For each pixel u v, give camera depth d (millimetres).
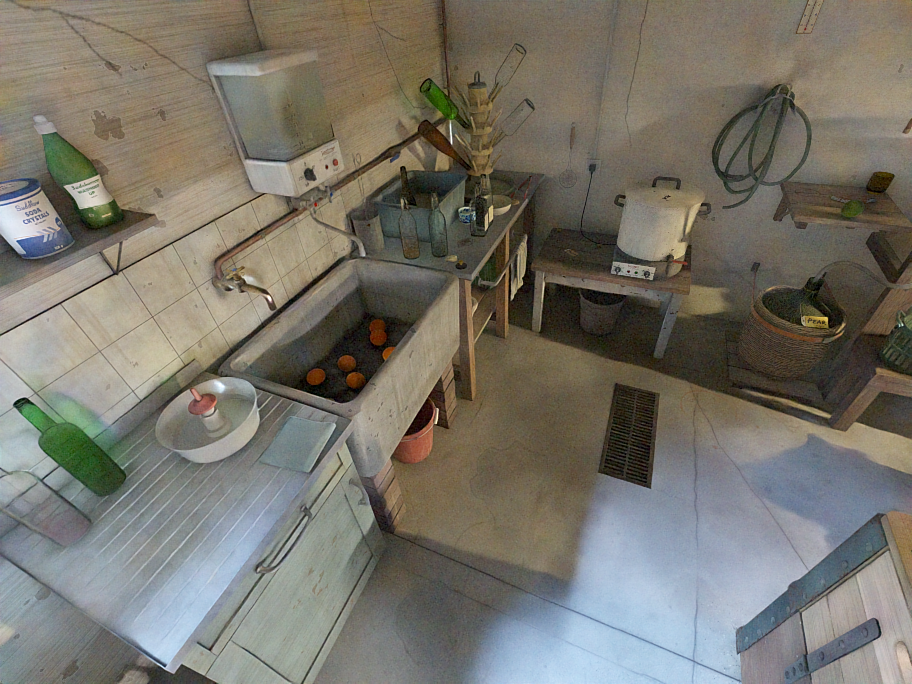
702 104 2087
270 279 1556
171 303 1233
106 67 983
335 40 1617
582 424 2161
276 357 1565
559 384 2379
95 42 955
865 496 1795
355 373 1662
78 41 928
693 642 1443
